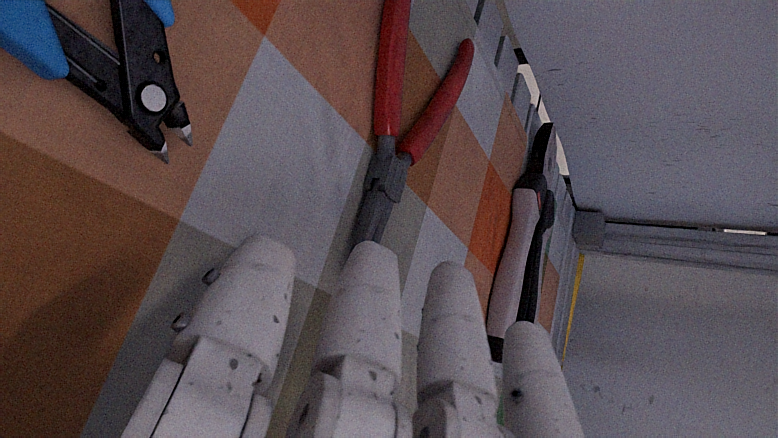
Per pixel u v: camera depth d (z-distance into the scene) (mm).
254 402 57
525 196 313
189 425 51
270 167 138
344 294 81
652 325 489
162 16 99
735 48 276
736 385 432
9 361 88
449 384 79
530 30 302
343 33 162
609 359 486
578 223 496
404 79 197
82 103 95
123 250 104
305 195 152
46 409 94
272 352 64
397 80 174
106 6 98
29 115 88
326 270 163
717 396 433
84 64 91
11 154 86
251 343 62
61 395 96
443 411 72
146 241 108
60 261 94
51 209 92
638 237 497
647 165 418
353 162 172
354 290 81
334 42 158
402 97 179
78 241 96
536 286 335
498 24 283
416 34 203
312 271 157
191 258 119
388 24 174
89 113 97
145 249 108
